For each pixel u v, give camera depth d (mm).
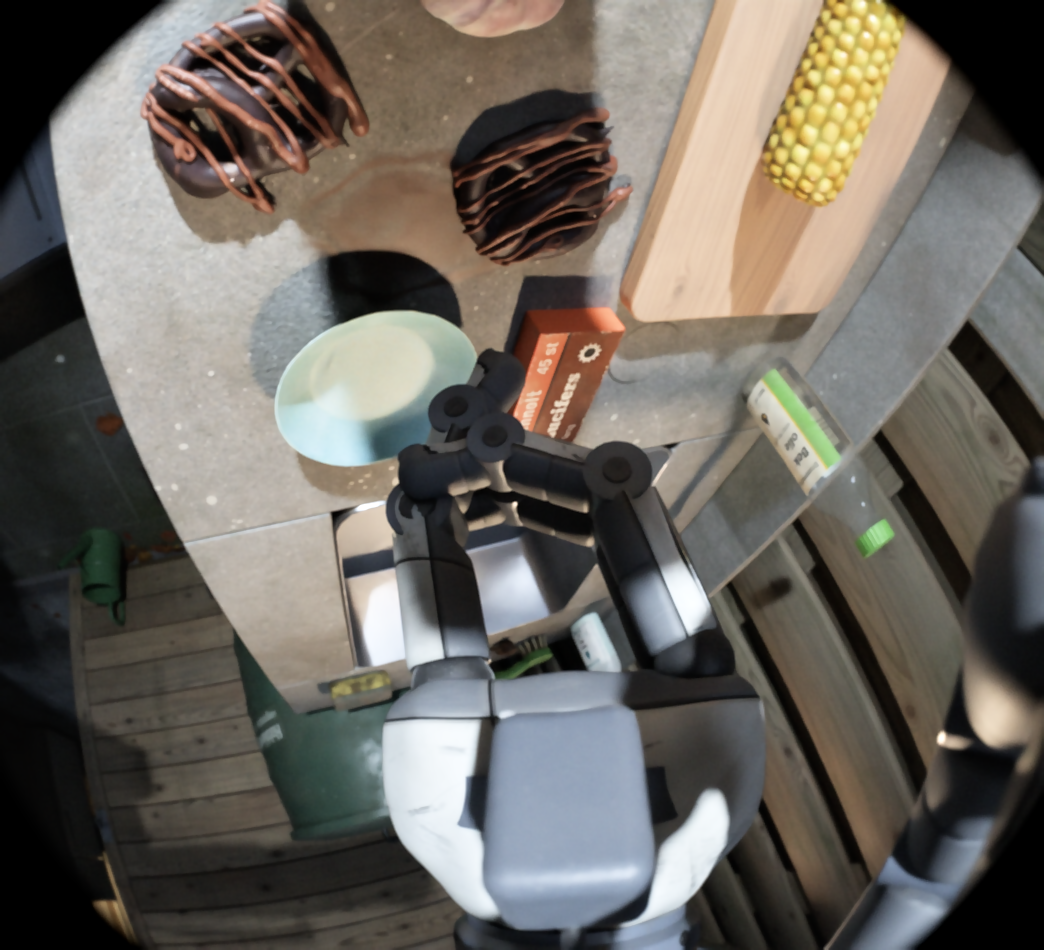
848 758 596
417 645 131
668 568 123
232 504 342
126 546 1609
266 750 1034
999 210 263
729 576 698
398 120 186
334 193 203
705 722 97
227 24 111
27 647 1750
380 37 150
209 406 268
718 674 108
